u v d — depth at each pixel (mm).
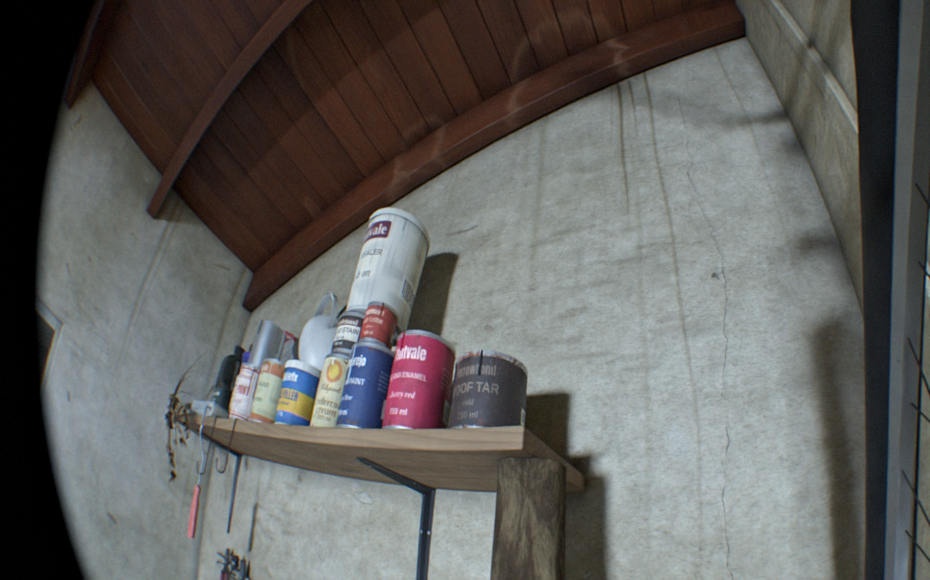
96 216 561
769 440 555
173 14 557
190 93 758
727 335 657
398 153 1229
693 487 567
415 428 500
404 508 709
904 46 113
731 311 673
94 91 464
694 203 805
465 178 1117
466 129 1133
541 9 1008
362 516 729
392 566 657
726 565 497
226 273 1221
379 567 664
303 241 1258
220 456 1025
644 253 791
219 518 890
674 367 666
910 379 199
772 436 556
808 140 721
